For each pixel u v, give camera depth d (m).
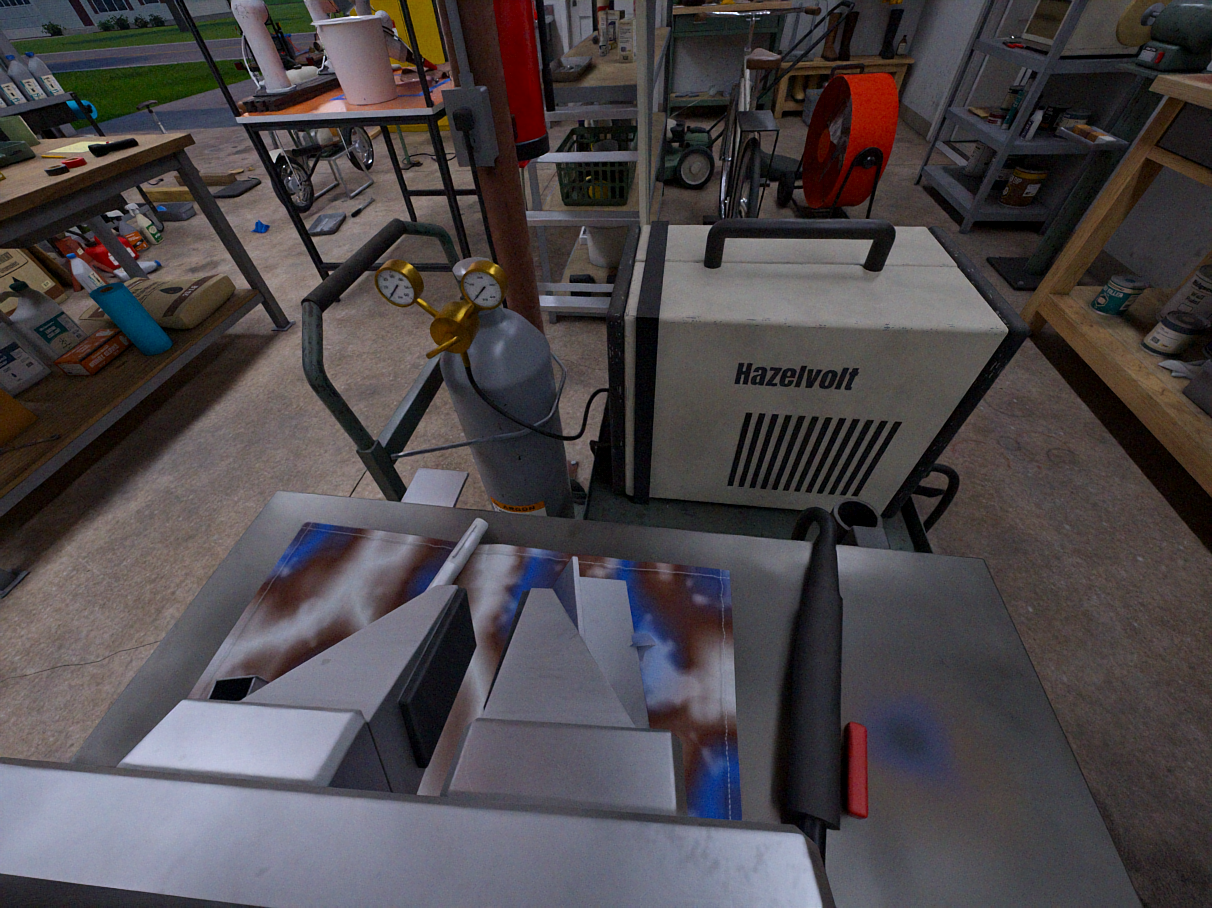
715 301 0.517
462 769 0.056
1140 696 1.052
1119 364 1.547
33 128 2.738
